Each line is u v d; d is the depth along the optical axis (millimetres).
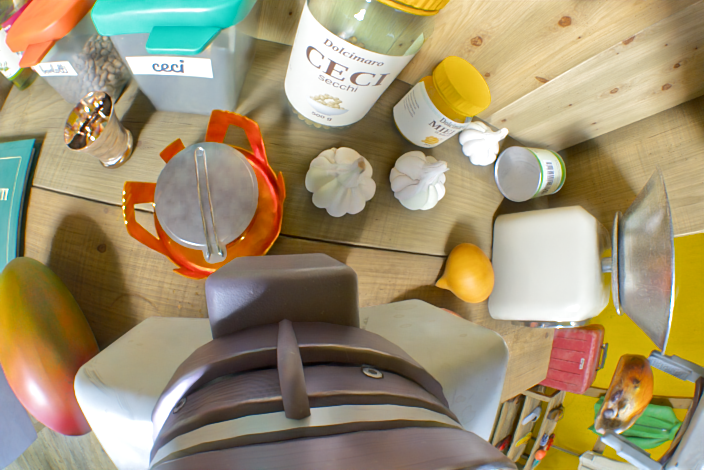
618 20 93
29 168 99
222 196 141
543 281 211
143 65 111
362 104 191
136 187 125
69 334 78
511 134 355
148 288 155
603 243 194
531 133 337
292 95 196
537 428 1203
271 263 57
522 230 251
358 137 248
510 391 282
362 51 128
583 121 263
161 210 125
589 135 287
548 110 271
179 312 163
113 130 124
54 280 86
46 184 115
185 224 130
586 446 727
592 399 904
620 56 129
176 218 128
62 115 125
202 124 192
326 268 50
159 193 126
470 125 285
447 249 267
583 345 958
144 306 151
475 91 192
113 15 59
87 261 133
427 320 69
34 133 104
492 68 232
